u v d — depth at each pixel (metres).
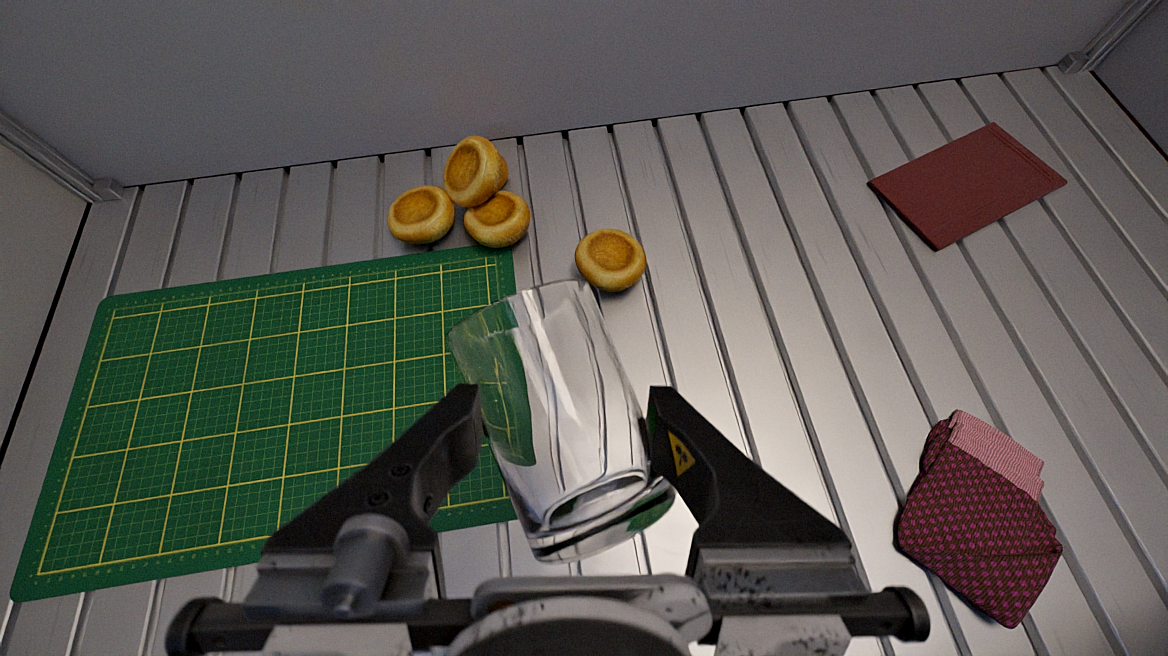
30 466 0.455
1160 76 0.572
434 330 0.501
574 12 0.489
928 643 0.380
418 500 0.147
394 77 0.521
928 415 0.464
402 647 0.107
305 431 0.460
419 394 0.473
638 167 0.589
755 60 0.569
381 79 0.521
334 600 0.103
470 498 0.431
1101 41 0.612
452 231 0.556
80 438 0.462
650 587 0.102
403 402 0.470
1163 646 0.376
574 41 0.516
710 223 0.552
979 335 0.487
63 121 0.511
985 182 0.557
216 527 0.426
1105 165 0.573
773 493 0.143
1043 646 0.379
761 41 0.549
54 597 0.408
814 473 0.435
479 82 0.541
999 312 0.503
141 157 0.562
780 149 0.596
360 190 0.584
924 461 0.431
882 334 0.490
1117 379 0.465
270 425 0.463
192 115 0.525
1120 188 0.559
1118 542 0.407
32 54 0.450
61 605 0.406
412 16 0.469
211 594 0.406
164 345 0.501
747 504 0.139
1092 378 0.466
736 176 0.580
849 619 0.119
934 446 0.434
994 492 0.412
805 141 0.605
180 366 0.491
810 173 0.579
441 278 0.527
